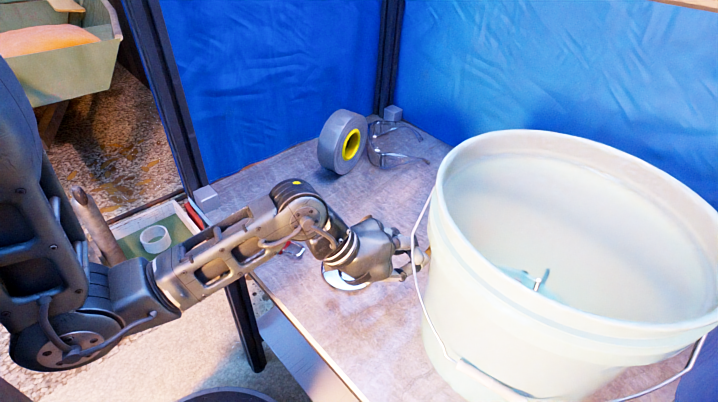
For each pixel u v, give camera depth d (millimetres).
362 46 969
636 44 629
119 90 2899
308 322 606
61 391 1263
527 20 739
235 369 1339
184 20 650
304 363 1129
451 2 841
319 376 1102
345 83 991
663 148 667
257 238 448
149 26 583
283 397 1275
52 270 336
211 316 1492
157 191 2037
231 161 863
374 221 550
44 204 291
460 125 964
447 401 523
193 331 1441
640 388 548
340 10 865
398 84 1069
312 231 460
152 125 2538
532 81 785
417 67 993
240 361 1361
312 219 445
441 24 884
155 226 1728
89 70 1357
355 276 531
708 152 622
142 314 408
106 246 1254
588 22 668
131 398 1254
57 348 363
